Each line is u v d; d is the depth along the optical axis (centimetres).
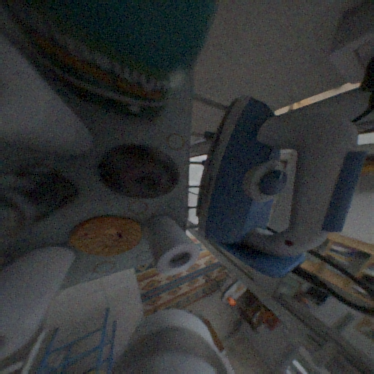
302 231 11.4
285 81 21.5
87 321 117.5
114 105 9.3
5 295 7.4
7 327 6.5
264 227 18.4
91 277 15.4
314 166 9.8
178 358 6.1
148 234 13.5
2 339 7.2
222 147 16.0
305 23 13.1
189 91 13.1
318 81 21.3
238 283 145.4
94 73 6.4
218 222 16.9
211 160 17.5
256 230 16.7
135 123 11.9
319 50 16.0
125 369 6.1
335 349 28.7
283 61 17.6
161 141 13.6
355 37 11.9
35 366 109.3
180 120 13.7
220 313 264.8
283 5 11.7
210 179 17.4
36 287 8.5
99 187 12.4
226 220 16.1
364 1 11.2
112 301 122.7
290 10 12.1
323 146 9.2
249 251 15.7
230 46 15.7
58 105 5.3
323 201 10.0
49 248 11.9
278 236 13.8
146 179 9.0
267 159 13.2
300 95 25.3
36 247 11.8
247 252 15.5
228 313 287.6
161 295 153.3
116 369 6.5
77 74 6.7
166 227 13.3
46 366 88.6
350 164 8.7
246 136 13.9
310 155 9.9
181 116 13.6
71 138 7.4
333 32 13.9
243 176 14.2
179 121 13.7
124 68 5.8
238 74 20.2
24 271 9.1
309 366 205.1
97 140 11.1
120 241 14.7
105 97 8.4
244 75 20.4
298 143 10.5
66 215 12.0
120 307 130.2
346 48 12.7
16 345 7.1
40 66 8.4
